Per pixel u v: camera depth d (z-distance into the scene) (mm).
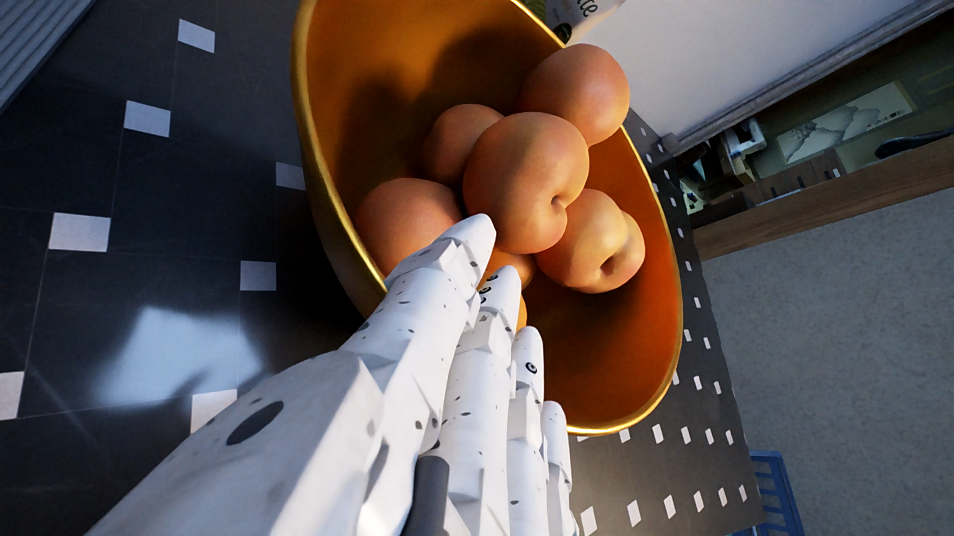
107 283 174
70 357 159
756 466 898
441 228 215
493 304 83
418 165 286
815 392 849
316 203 132
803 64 673
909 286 775
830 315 865
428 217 211
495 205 199
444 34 249
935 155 792
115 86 201
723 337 1036
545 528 57
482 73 287
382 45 221
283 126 256
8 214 160
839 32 618
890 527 709
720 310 1062
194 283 195
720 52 659
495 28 260
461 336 72
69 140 181
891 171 841
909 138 2207
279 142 251
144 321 178
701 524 439
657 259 292
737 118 763
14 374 148
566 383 238
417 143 305
